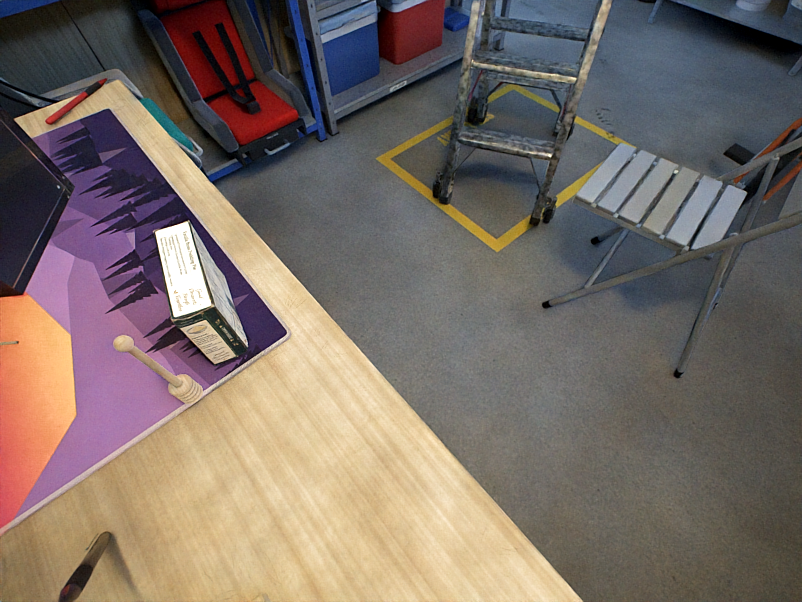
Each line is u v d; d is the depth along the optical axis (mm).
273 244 1677
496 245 1639
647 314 1450
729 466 1171
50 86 1575
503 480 1167
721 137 1972
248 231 493
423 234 1685
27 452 354
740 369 1329
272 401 376
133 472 346
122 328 420
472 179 1858
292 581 301
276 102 1776
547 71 1347
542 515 1117
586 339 1403
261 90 1831
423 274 1573
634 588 1023
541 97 2195
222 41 1655
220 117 1730
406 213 1753
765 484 1143
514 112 2128
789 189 1769
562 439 1224
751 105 2106
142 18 1522
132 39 1646
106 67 1649
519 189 1814
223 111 1750
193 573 305
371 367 392
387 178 1877
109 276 457
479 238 1661
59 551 316
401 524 319
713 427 1232
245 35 1732
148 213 510
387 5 1965
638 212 1090
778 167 1261
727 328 1412
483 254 1619
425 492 331
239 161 1766
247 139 1677
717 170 1846
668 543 1073
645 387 1305
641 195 1124
